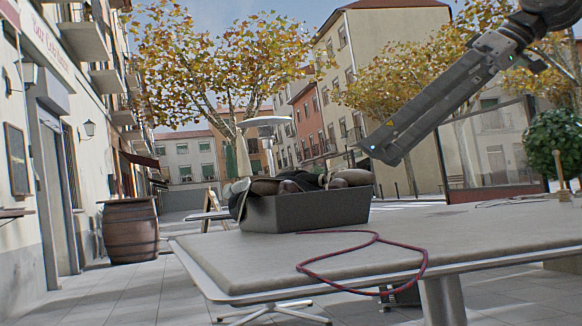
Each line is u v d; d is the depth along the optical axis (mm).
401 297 2789
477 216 792
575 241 461
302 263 446
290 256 524
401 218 918
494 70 947
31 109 5023
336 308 2977
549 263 3448
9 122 4412
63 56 6648
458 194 4818
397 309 2808
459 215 850
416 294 2780
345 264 431
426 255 425
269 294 378
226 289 394
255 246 669
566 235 472
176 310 3379
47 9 6790
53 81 5406
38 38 5322
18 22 3909
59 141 6105
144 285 4621
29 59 4507
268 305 2799
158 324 3027
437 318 776
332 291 404
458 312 774
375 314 2748
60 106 5601
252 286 390
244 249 644
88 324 3222
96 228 8297
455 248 461
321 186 907
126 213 6581
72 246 5998
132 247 6537
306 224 850
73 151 7352
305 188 880
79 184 7315
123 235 6521
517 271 3532
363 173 873
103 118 11505
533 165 3451
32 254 4530
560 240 458
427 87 918
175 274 5149
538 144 3317
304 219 845
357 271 411
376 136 935
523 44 906
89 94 9631
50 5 7043
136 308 3585
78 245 6634
